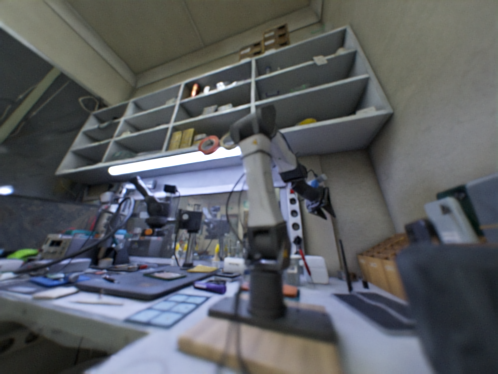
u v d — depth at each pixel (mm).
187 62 1664
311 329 190
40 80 1151
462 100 339
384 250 483
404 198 540
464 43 326
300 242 654
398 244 477
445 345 119
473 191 291
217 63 1536
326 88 695
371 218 640
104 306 295
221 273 530
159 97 1215
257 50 1000
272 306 220
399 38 494
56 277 428
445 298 123
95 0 1266
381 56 588
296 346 173
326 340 180
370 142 715
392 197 603
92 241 725
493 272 109
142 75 1817
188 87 1132
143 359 165
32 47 1127
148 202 628
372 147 708
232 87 908
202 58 1617
